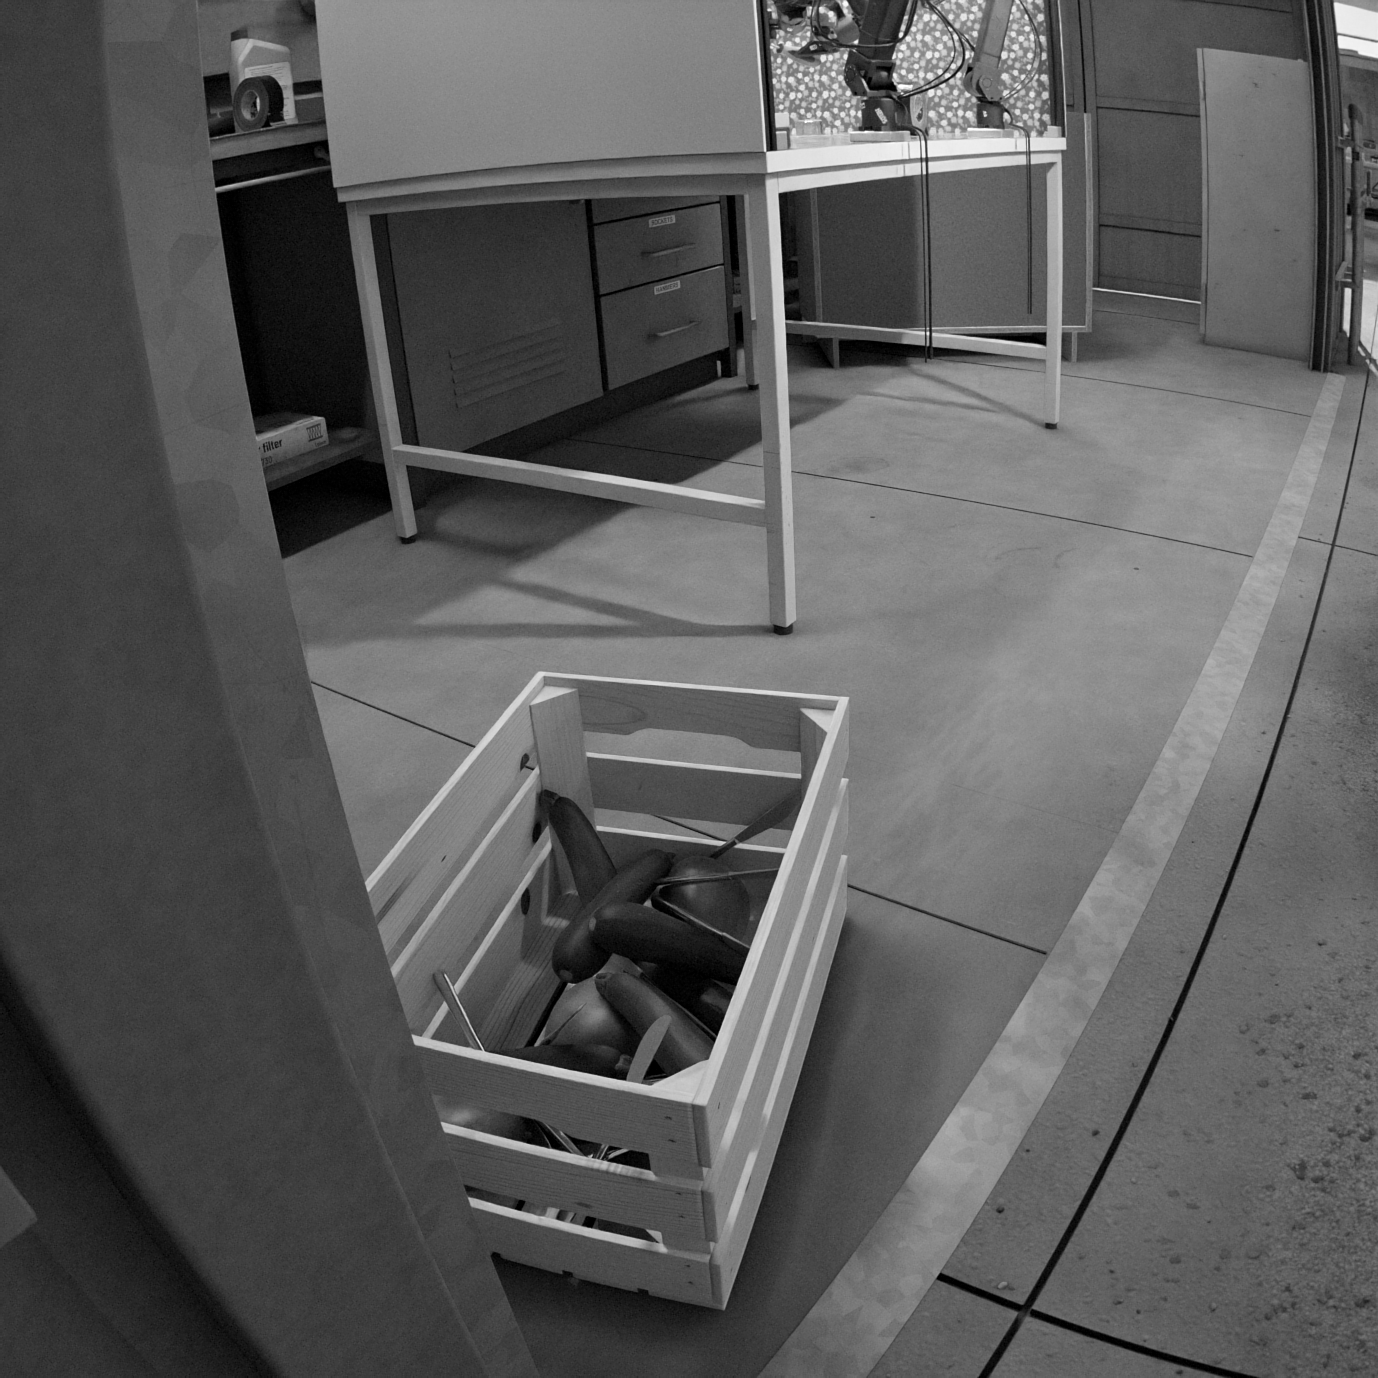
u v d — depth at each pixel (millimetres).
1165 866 1197
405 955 905
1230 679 1550
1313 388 3071
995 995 1048
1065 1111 910
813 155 1510
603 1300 779
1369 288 5189
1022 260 3230
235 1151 274
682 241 3014
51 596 205
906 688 1603
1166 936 1094
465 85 1655
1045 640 1701
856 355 3552
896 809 1343
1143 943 1090
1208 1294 703
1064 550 2013
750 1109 764
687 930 1011
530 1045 1041
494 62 1601
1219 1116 870
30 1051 260
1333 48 3216
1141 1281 732
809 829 893
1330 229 3043
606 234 2757
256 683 280
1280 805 1268
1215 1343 658
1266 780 1335
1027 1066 961
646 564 2085
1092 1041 980
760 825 1133
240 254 2543
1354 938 1038
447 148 1737
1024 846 1254
